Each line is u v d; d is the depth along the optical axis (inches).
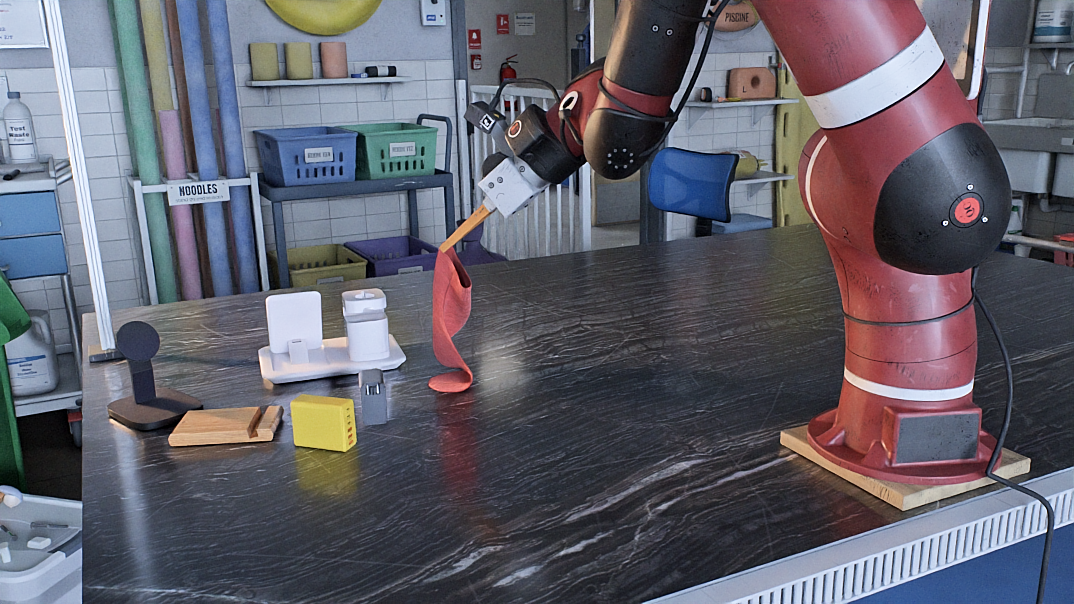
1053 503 38.60
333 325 63.98
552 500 38.45
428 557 34.29
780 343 58.23
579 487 39.55
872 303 38.57
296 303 53.85
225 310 68.30
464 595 31.85
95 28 128.89
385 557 34.35
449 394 50.62
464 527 36.41
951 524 36.18
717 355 56.19
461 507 38.01
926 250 29.87
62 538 78.61
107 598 32.12
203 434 44.40
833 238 37.33
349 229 153.07
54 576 75.61
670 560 33.78
